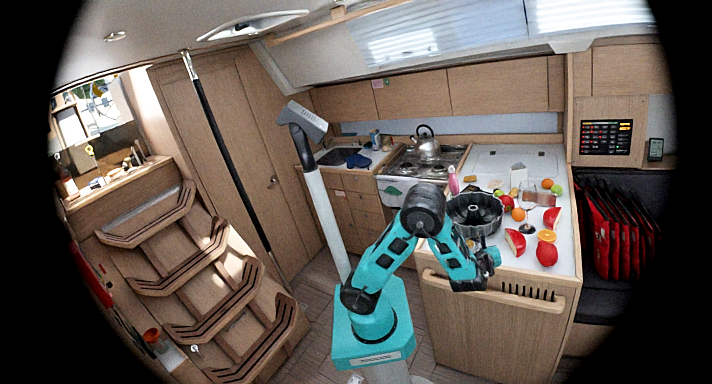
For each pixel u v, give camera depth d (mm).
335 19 1393
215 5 716
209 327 1372
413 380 1368
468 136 2007
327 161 2575
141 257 1429
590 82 1240
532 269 929
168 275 1446
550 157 1577
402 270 2204
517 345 1068
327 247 2685
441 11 1297
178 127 1611
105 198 1412
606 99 1241
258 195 2102
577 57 1229
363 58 1719
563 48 1182
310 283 2292
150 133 1817
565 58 1373
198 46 1381
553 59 1466
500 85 1681
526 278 909
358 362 811
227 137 1894
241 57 1976
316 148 2631
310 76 2091
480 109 1808
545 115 1762
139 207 1555
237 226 1949
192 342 1250
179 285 1387
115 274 1301
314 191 882
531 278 898
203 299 1506
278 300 1715
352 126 2686
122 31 633
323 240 2664
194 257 1566
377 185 1993
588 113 1312
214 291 1563
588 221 1300
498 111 1752
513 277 940
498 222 1112
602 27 1010
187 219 1690
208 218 1770
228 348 1401
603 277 1193
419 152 1966
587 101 1294
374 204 2073
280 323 1630
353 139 2612
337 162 2684
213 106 1808
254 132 2076
